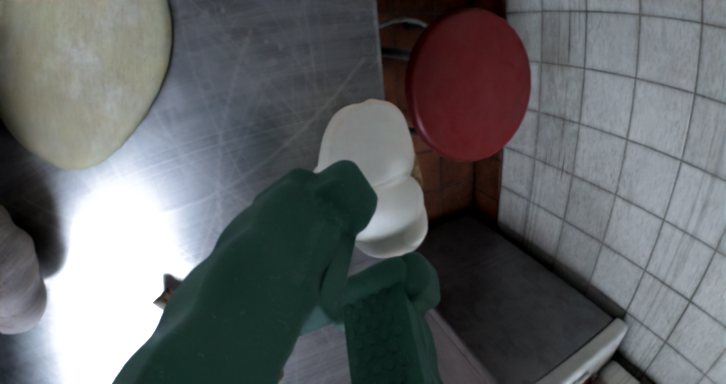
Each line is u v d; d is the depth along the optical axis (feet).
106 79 0.252
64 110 0.235
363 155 0.305
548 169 2.994
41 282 0.270
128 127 0.296
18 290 0.214
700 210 1.642
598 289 2.777
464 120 1.870
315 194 0.219
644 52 1.655
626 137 2.079
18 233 0.224
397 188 0.322
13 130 0.201
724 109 1.261
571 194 2.813
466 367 2.594
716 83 1.248
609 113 2.149
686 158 1.649
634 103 1.906
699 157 1.549
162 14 0.255
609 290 2.648
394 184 0.322
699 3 1.102
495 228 4.106
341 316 0.317
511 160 3.460
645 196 2.072
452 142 1.912
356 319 0.298
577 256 2.948
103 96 0.259
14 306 0.209
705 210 1.603
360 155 0.305
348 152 0.308
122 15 0.227
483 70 1.754
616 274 2.533
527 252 3.668
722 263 1.535
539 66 2.625
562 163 2.801
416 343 0.261
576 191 2.745
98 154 0.287
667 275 2.021
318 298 0.165
